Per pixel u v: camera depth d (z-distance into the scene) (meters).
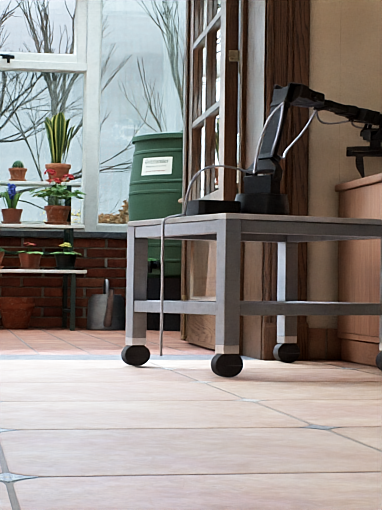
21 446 1.604
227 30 3.960
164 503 1.188
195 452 1.560
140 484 1.302
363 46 3.701
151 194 5.991
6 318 6.113
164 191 5.954
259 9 3.725
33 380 2.744
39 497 1.216
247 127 3.844
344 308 3.021
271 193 3.147
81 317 6.444
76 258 6.452
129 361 3.253
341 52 3.690
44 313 6.411
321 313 2.990
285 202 3.169
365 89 3.697
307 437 1.730
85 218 6.487
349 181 3.514
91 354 3.862
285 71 3.643
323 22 3.684
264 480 1.337
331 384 2.707
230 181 3.942
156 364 3.383
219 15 4.085
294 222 2.963
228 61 3.956
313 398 2.353
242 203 3.159
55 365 3.280
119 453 1.545
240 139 3.873
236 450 1.583
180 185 5.938
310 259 3.651
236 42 3.962
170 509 1.156
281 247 3.489
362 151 3.688
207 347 4.177
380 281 3.112
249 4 3.855
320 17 3.684
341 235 3.024
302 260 3.626
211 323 4.108
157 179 5.980
